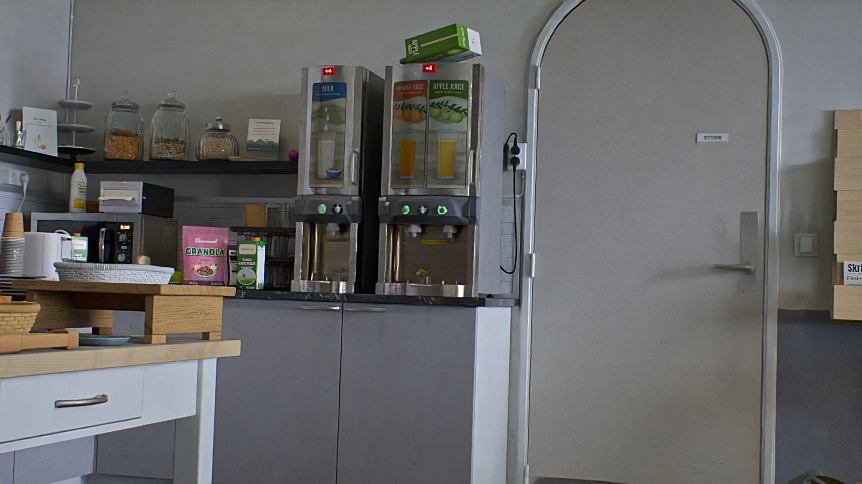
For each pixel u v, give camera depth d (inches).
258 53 196.05
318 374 164.83
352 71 169.69
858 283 161.69
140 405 79.05
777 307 169.48
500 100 178.15
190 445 87.11
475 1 185.48
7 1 189.32
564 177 179.36
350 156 169.18
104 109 204.10
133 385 78.10
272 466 166.13
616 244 176.52
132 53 203.06
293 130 193.47
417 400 160.40
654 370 173.91
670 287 173.86
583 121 178.96
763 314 171.44
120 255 182.75
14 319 68.89
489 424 167.79
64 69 205.11
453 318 159.52
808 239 168.51
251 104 195.94
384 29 189.71
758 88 171.69
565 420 177.38
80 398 71.98
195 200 197.52
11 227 156.25
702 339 172.13
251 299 168.46
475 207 163.37
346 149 169.09
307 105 171.65
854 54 168.52
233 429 168.18
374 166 175.73
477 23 185.19
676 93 175.10
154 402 81.04
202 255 173.60
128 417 77.56
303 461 164.80
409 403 160.71
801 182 169.70
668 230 174.38
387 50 189.37
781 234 170.13
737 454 169.86
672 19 175.85
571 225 178.66
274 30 195.41
